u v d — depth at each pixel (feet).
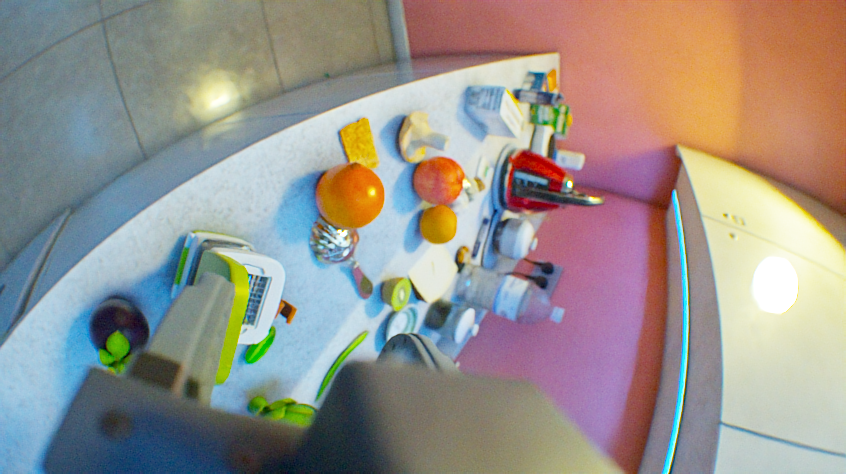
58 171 1.453
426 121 1.433
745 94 2.002
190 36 2.145
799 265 1.150
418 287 1.917
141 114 2.078
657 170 3.481
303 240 1.158
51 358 0.397
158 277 0.703
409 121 1.322
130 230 0.598
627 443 1.608
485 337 2.575
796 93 1.391
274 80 3.265
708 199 1.953
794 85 1.360
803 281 1.042
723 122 2.437
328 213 1.045
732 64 1.918
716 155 2.742
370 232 1.478
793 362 0.734
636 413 1.760
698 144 2.857
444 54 4.353
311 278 1.248
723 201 1.906
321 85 2.930
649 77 2.816
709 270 1.579
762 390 0.739
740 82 1.969
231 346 0.478
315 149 1.071
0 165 0.801
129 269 0.616
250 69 2.936
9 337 0.269
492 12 3.474
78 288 0.479
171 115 2.375
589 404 1.925
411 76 2.178
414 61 3.943
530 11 3.181
